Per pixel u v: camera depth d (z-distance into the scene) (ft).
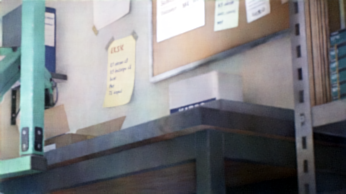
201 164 4.844
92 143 5.635
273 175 6.531
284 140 5.150
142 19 8.778
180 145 5.048
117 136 5.402
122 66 8.972
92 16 9.600
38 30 5.243
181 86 6.978
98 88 9.318
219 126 4.795
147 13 8.717
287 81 6.960
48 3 10.493
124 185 7.089
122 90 8.913
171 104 7.041
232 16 7.549
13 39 9.978
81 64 9.674
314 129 5.024
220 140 4.867
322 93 5.467
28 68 5.181
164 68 8.295
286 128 5.061
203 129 4.878
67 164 6.074
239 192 7.027
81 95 9.595
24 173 5.167
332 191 6.262
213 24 7.759
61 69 10.036
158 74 8.364
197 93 6.817
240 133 4.984
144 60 8.662
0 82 6.062
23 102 5.163
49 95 7.856
